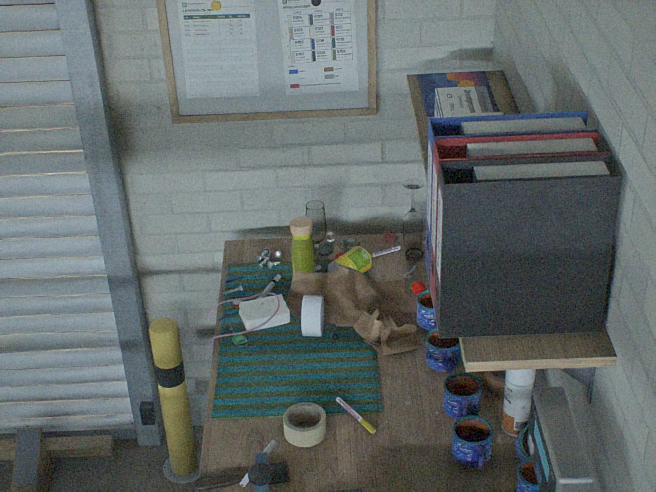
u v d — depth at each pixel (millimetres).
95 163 3041
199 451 3634
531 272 1776
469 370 1806
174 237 3291
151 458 3616
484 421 2320
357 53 2942
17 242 3244
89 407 3615
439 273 1800
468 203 1699
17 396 3580
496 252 1753
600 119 1843
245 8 2865
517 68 2595
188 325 3486
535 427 1846
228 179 3177
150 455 3628
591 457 2012
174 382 3307
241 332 2738
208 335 3511
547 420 1797
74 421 3655
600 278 1785
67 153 3076
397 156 3140
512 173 1716
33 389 3575
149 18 2891
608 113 1791
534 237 1737
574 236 1737
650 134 1568
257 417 2483
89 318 3405
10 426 3659
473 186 1681
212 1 2850
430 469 2323
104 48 2938
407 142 3114
